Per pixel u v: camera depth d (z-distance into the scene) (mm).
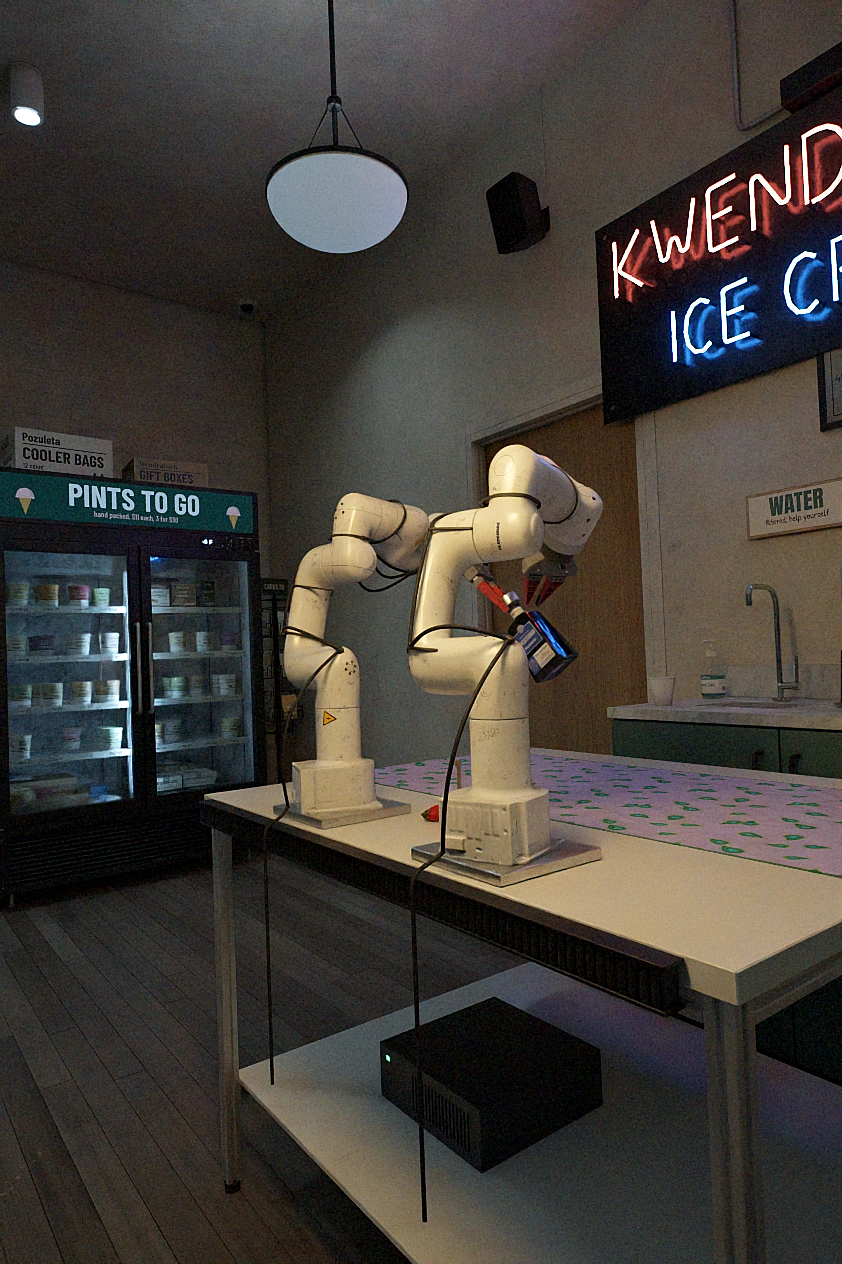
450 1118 1342
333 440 4549
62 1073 2082
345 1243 1439
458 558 1115
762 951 689
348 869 1099
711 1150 682
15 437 3716
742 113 2475
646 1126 1389
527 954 808
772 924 754
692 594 2645
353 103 3208
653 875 930
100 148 3426
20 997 2576
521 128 3271
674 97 2675
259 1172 1648
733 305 2468
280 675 5142
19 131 3299
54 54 2893
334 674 1335
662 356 2683
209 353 5007
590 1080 1441
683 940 722
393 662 4086
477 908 872
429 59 2987
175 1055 2155
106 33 2806
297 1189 1590
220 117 3261
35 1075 2077
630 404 2794
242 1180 1625
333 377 4539
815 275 2260
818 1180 1233
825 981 755
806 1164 1272
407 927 3099
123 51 2891
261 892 3642
